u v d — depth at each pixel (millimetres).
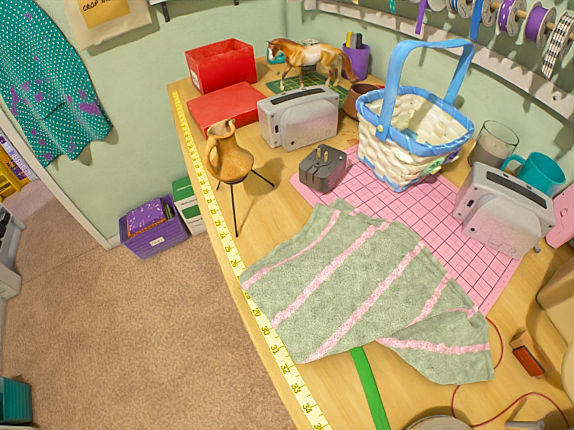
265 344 270
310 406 224
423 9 366
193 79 688
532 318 253
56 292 1193
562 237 292
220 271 1312
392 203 389
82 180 1037
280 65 790
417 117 445
